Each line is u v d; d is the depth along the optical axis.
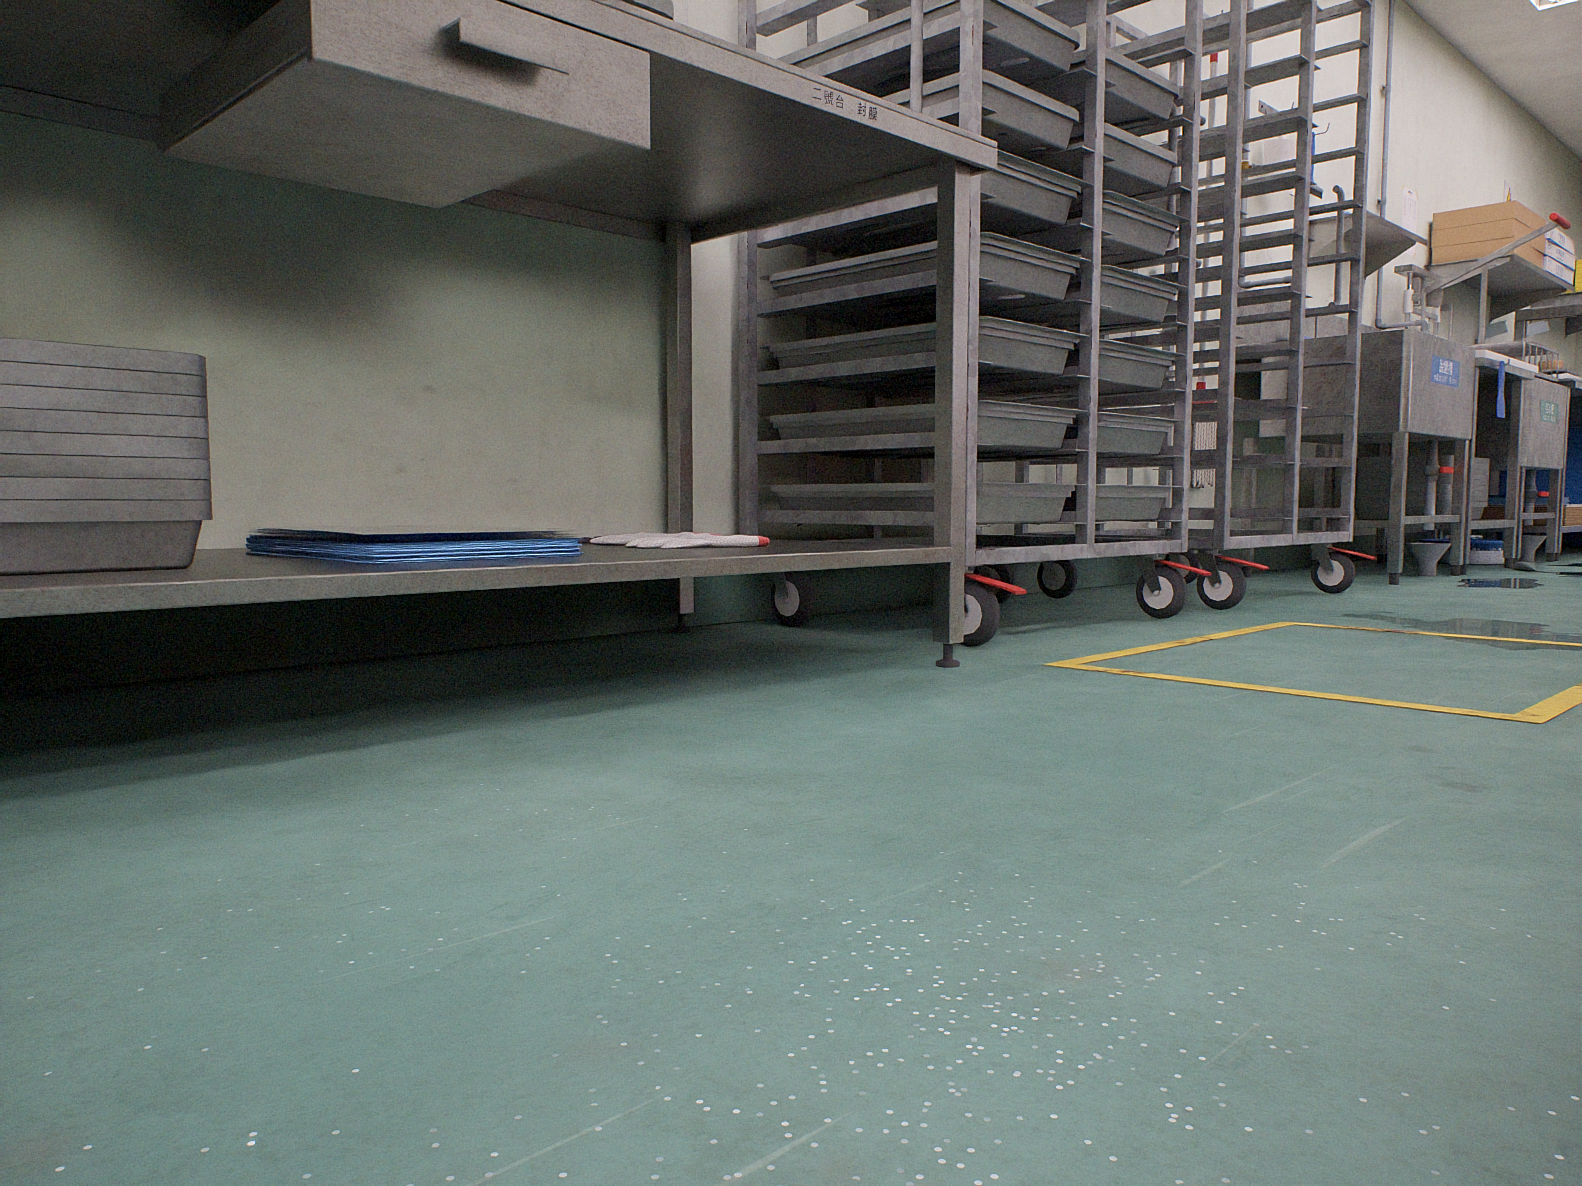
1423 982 0.657
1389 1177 0.468
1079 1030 0.597
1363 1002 0.631
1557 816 1.004
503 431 2.150
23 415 1.110
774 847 0.912
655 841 0.928
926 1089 0.537
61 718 1.450
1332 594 3.402
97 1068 0.556
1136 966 0.680
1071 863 0.873
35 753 1.249
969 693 1.644
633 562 1.425
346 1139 0.495
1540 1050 0.576
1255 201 4.309
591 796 1.069
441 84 1.177
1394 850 0.906
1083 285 2.361
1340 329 4.802
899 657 2.023
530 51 1.208
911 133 1.697
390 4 1.134
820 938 0.723
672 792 1.084
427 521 2.054
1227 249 2.789
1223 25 2.797
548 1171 0.471
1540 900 0.793
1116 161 2.451
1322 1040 0.586
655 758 1.228
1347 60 4.839
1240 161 2.776
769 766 1.191
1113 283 2.435
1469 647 2.168
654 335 2.383
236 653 1.838
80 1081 0.544
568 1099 0.528
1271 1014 0.616
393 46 1.139
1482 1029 0.599
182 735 1.346
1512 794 1.080
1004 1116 0.514
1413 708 1.528
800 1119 0.511
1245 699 1.596
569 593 2.275
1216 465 2.840
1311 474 4.835
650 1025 0.603
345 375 1.935
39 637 1.647
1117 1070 0.555
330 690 1.666
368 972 0.670
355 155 1.442
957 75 2.102
